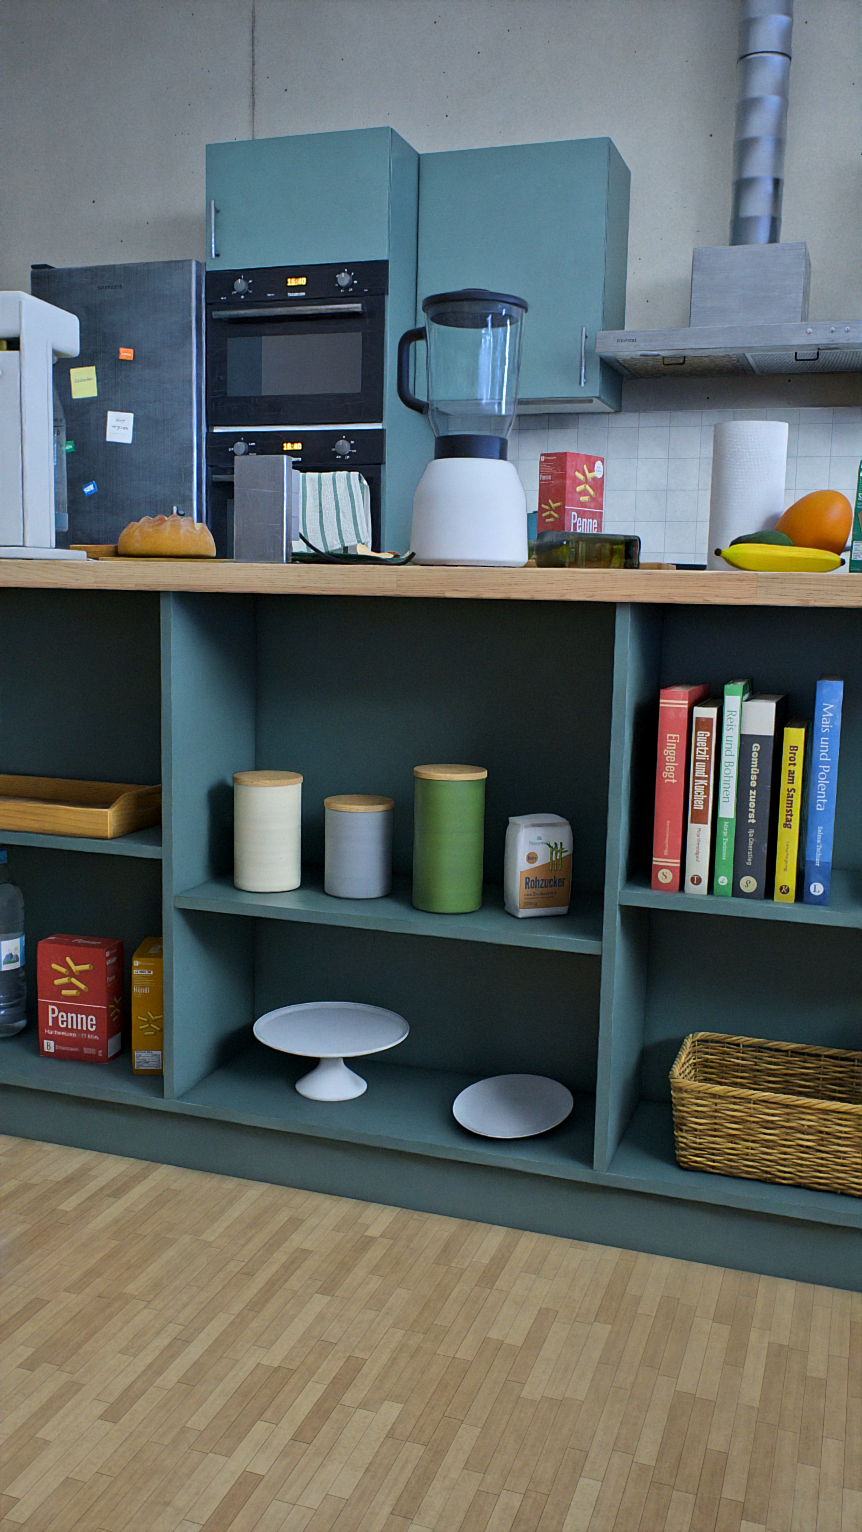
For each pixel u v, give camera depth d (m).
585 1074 2.007
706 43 4.016
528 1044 2.031
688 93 4.050
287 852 1.930
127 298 4.038
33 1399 1.416
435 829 1.810
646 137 4.107
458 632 1.986
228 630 2.008
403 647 2.018
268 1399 1.425
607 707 1.925
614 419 4.237
